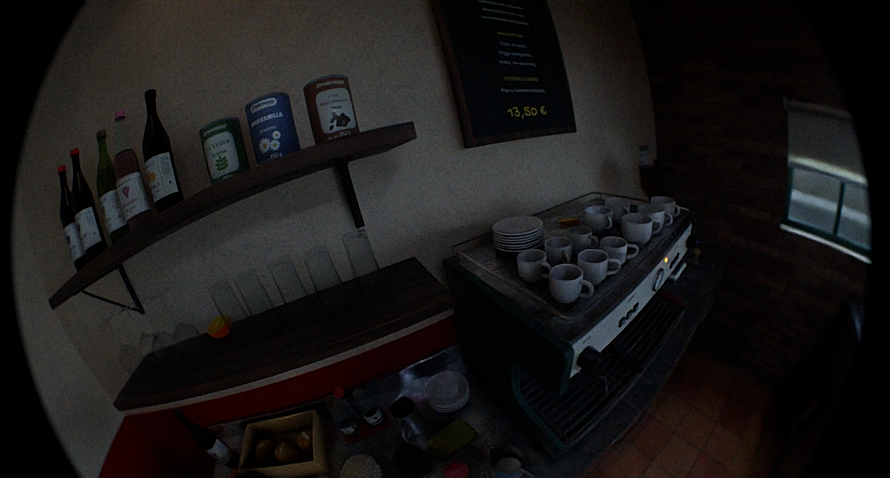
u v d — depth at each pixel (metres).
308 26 0.433
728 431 0.541
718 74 0.613
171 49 0.271
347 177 0.442
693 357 1.152
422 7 0.526
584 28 0.763
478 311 0.577
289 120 0.366
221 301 0.518
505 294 0.487
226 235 0.494
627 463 0.787
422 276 0.590
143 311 0.384
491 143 0.702
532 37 0.655
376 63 0.537
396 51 0.546
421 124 0.633
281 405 0.659
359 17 0.476
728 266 0.916
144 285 0.388
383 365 0.781
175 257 0.432
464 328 0.731
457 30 0.562
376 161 0.613
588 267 0.421
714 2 0.365
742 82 0.495
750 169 0.648
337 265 0.640
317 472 0.485
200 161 0.418
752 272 0.742
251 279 0.547
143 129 0.303
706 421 0.705
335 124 0.382
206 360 0.382
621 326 0.410
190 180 0.416
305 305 0.565
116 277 0.327
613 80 0.908
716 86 0.663
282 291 0.591
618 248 0.435
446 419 0.652
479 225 0.789
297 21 0.415
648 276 0.414
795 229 0.430
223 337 0.469
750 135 0.581
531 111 0.728
